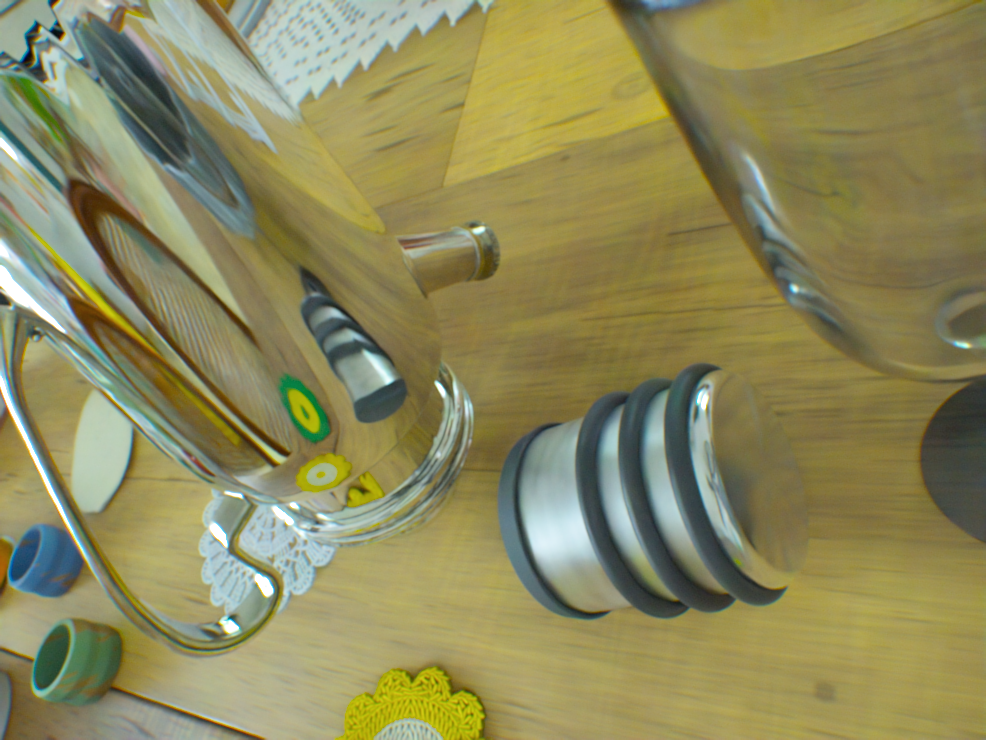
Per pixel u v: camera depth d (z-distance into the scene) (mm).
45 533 558
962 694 224
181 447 261
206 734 413
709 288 336
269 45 777
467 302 430
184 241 208
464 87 524
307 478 273
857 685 241
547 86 467
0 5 167
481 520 360
